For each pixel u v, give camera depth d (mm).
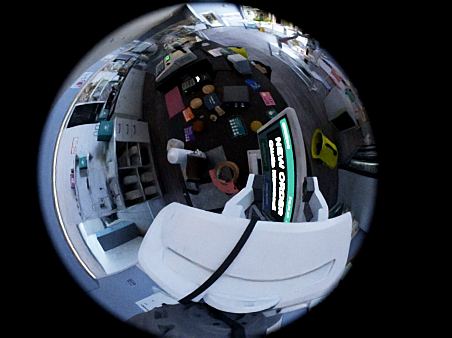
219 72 481
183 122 614
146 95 2033
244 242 51
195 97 566
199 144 590
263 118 446
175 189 1862
